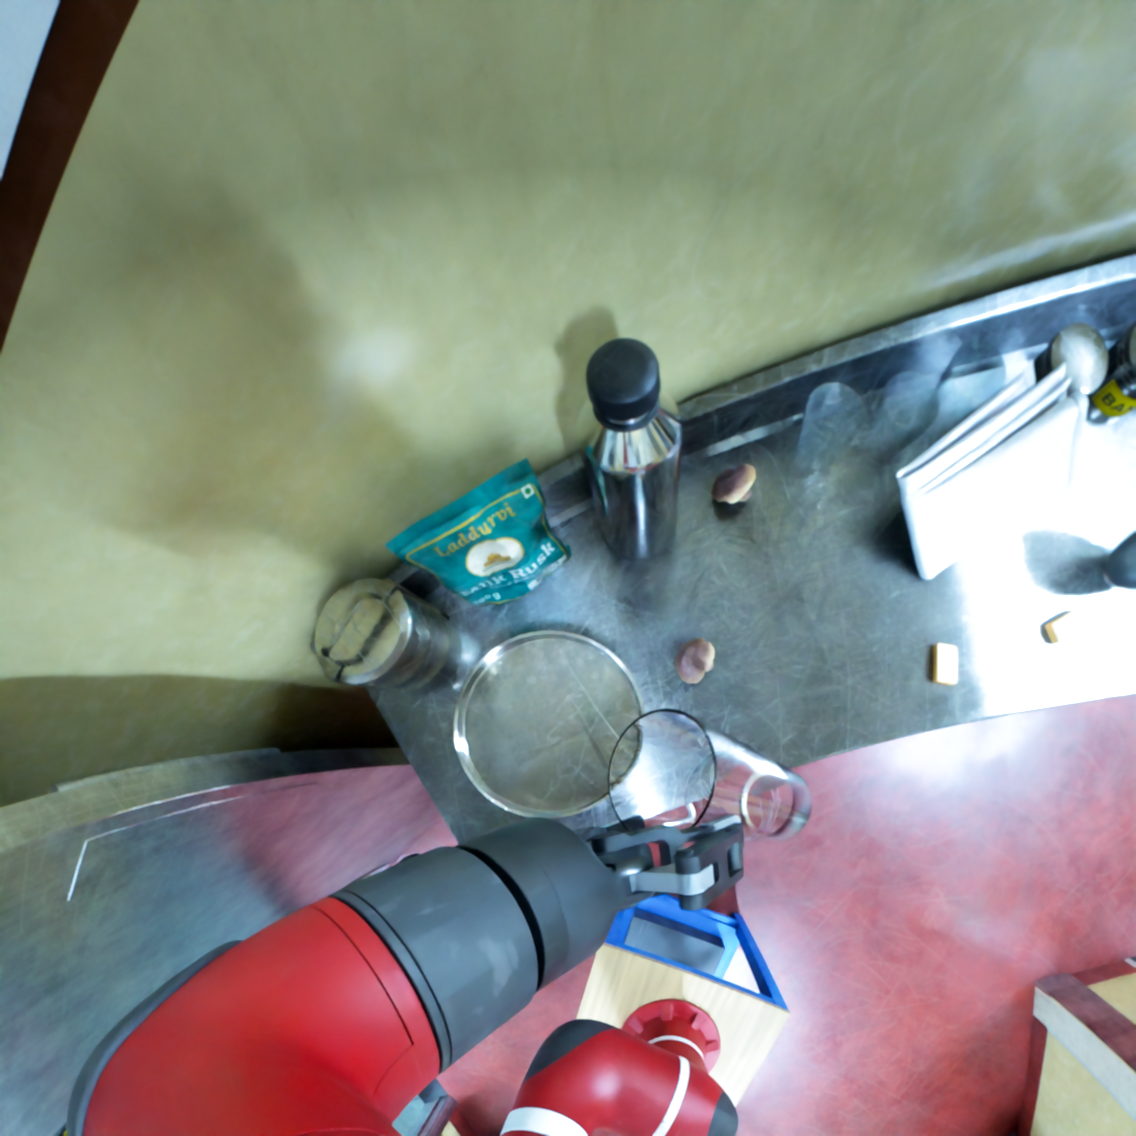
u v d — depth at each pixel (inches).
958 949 49.93
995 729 31.56
